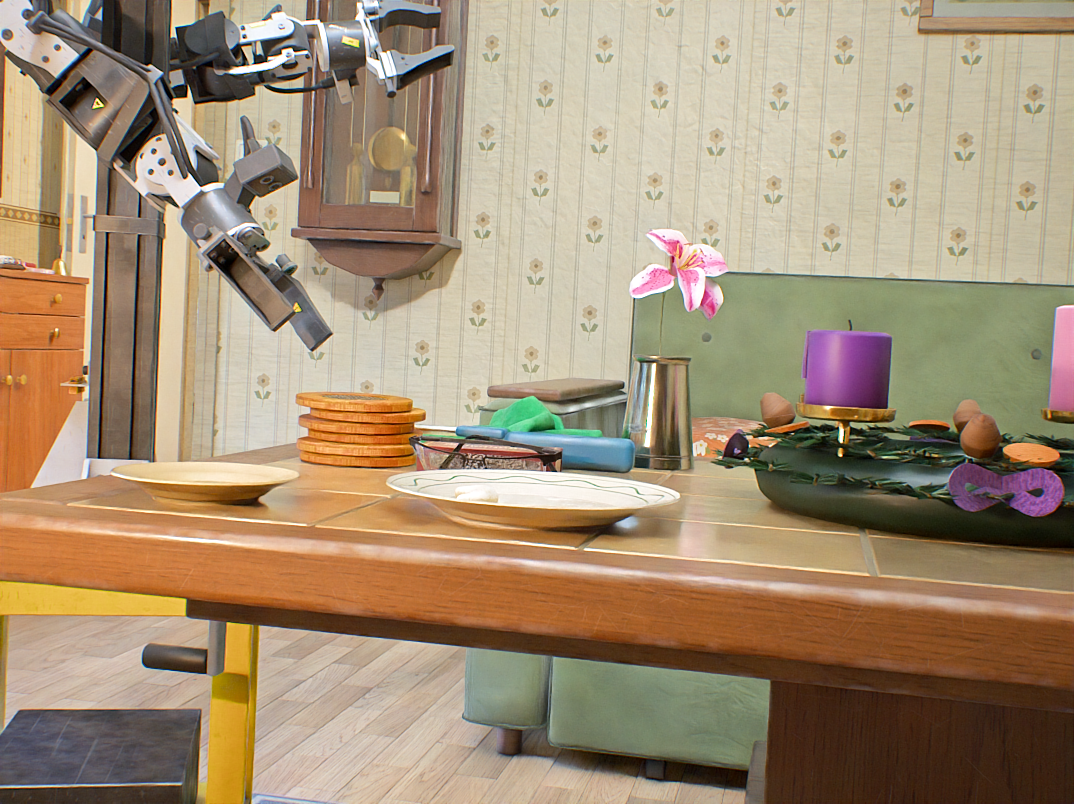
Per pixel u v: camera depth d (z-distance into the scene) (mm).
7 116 4294
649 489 874
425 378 3056
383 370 3078
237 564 705
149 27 1302
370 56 1574
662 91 2916
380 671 2657
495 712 2117
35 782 1232
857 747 899
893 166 2817
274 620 810
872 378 866
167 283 5148
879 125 2820
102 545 722
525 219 2992
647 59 2921
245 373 3152
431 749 2180
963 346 2591
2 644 1476
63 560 727
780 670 745
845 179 2839
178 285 5236
